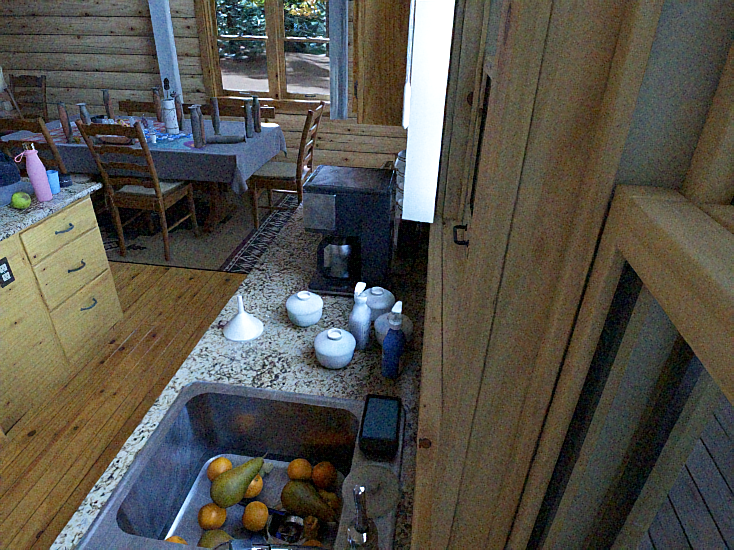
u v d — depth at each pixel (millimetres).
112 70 4942
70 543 770
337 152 5062
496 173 304
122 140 3516
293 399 1078
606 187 283
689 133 269
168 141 3671
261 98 4876
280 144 4308
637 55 247
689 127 267
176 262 3502
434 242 1247
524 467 412
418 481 611
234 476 988
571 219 316
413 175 1271
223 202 4199
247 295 1463
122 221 4132
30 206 2049
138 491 888
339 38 4389
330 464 1094
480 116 1205
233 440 1154
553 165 300
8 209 2013
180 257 3573
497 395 401
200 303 3044
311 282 1467
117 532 788
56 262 2136
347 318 1371
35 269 2019
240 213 4362
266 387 1112
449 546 518
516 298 352
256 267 1622
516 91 278
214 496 962
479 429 423
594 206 290
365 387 1123
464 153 1295
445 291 1030
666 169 281
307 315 1285
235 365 1177
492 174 308
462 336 404
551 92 280
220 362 1185
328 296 1472
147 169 3180
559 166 300
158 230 3987
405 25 1351
